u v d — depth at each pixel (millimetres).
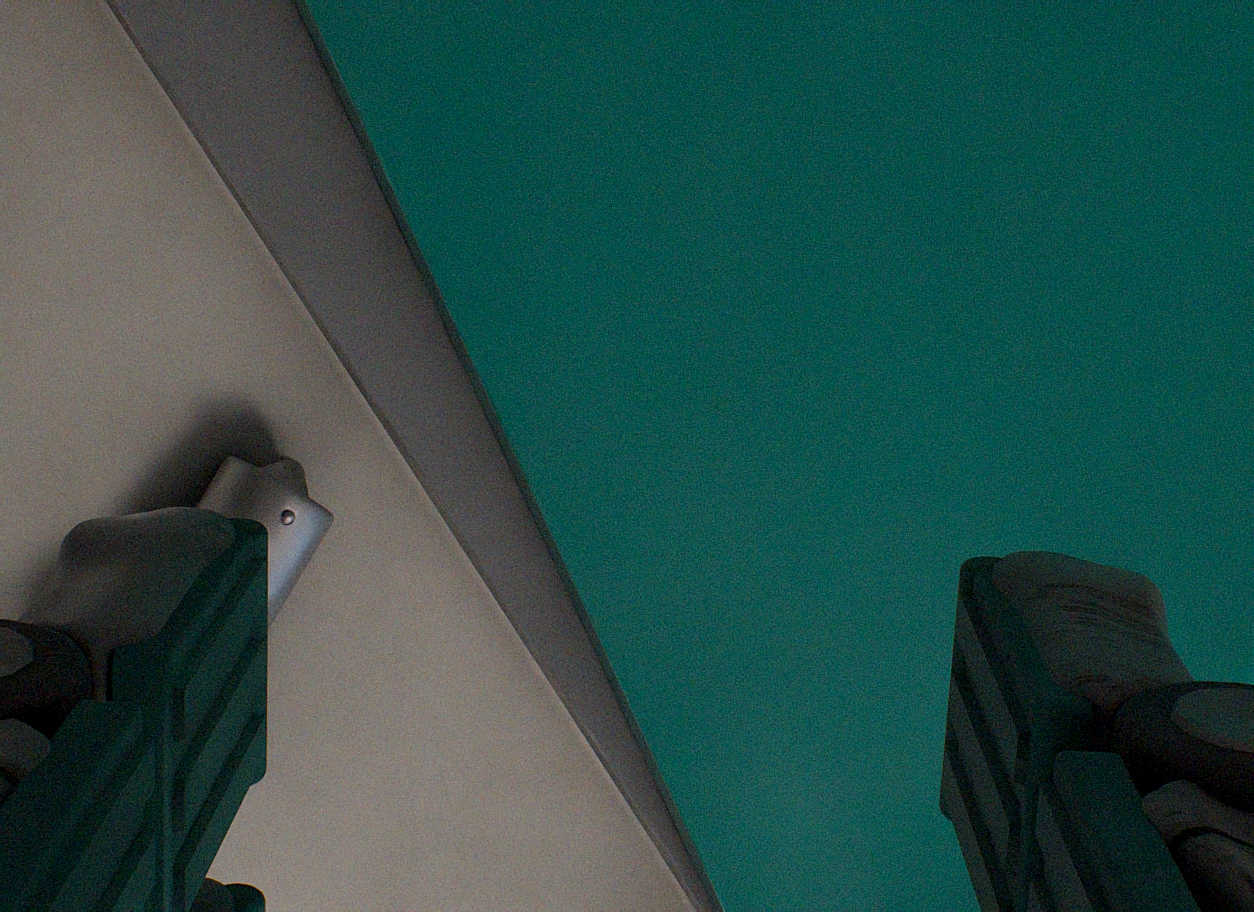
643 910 336
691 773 320
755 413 312
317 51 285
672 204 301
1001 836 142
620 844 332
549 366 299
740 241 306
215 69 281
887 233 314
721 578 315
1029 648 146
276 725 309
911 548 326
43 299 285
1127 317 331
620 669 313
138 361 291
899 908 338
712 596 315
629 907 335
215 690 151
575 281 298
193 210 290
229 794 154
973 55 313
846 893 334
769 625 320
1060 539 335
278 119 285
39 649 136
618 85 295
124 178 286
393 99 284
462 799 321
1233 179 333
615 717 321
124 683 138
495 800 323
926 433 323
